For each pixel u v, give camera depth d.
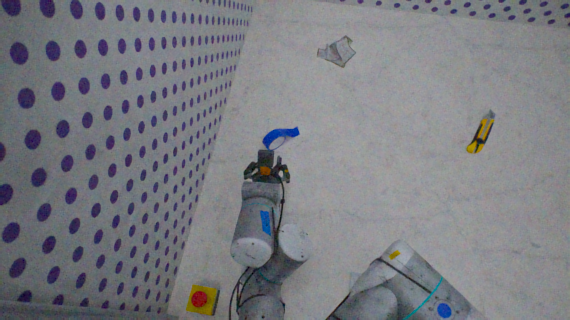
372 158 1.187
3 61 0.395
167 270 0.960
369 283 0.638
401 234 1.083
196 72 0.952
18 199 0.442
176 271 1.029
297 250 0.835
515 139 1.212
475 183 1.148
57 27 0.462
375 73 1.330
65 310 0.533
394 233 1.084
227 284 1.028
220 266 1.049
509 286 1.020
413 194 1.135
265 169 0.961
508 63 1.342
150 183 0.784
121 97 0.626
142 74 0.683
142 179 0.745
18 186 0.439
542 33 1.400
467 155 1.189
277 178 1.006
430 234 1.082
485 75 1.321
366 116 1.254
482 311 0.994
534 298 1.007
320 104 1.276
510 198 1.127
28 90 0.432
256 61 1.358
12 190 0.431
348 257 1.056
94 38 0.534
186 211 1.036
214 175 1.167
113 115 0.610
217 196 1.137
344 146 1.206
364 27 1.422
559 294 1.011
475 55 1.359
